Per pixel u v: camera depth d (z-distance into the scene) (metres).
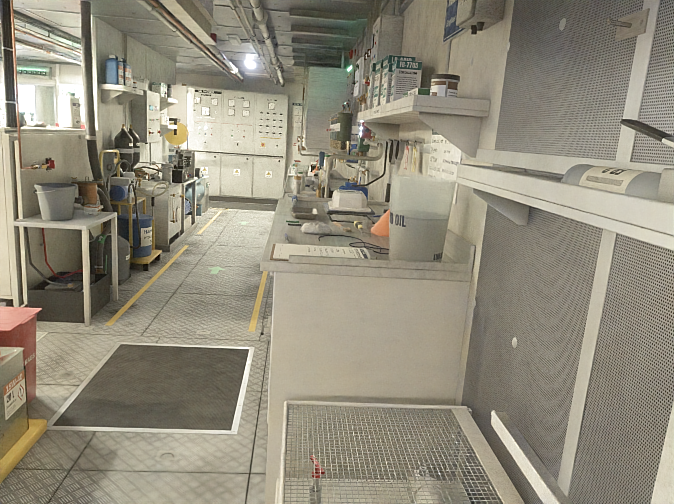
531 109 1.248
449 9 1.987
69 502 1.791
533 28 1.261
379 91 2.578
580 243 1.004
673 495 0.664
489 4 1.437
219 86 9.330
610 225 0.638
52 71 9.094
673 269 0.756
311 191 4.077
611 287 0.900
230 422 2.347
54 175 3.647
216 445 2.172
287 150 9.647
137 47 5.941
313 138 5.521
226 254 5.463
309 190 4.347
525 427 1.191
